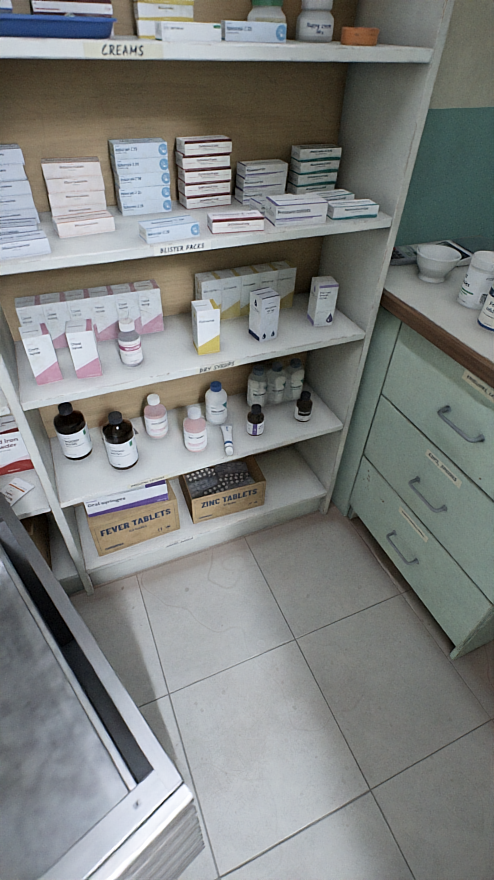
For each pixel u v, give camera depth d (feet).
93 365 3.301
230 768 3.780
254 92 3.246
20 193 2.869
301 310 4.246
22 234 2.624
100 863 1.889
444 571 4.159
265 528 5.581
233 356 3.629
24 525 4.135
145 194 3.153
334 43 2.839
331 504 5.892
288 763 3.818
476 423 3.391
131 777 2.181
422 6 2.692
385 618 4.779
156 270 3.793
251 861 3.366
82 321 3.210
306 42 2.816
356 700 4.189
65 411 3.900
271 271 3.957
